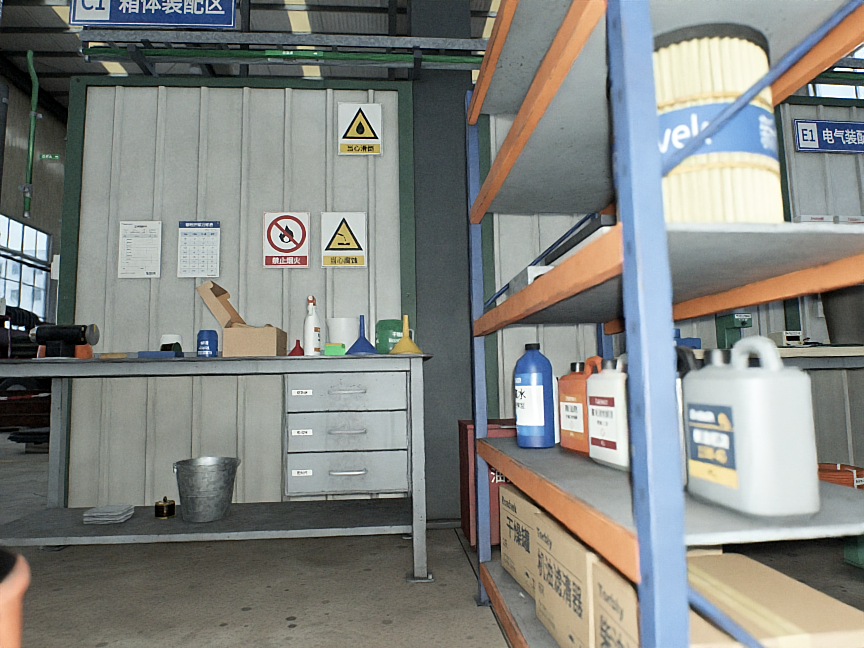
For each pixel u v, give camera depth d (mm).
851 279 897
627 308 687
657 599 618
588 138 1355
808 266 973
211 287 2247
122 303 2796
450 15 3110
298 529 2081
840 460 3043
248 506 2483
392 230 2955
